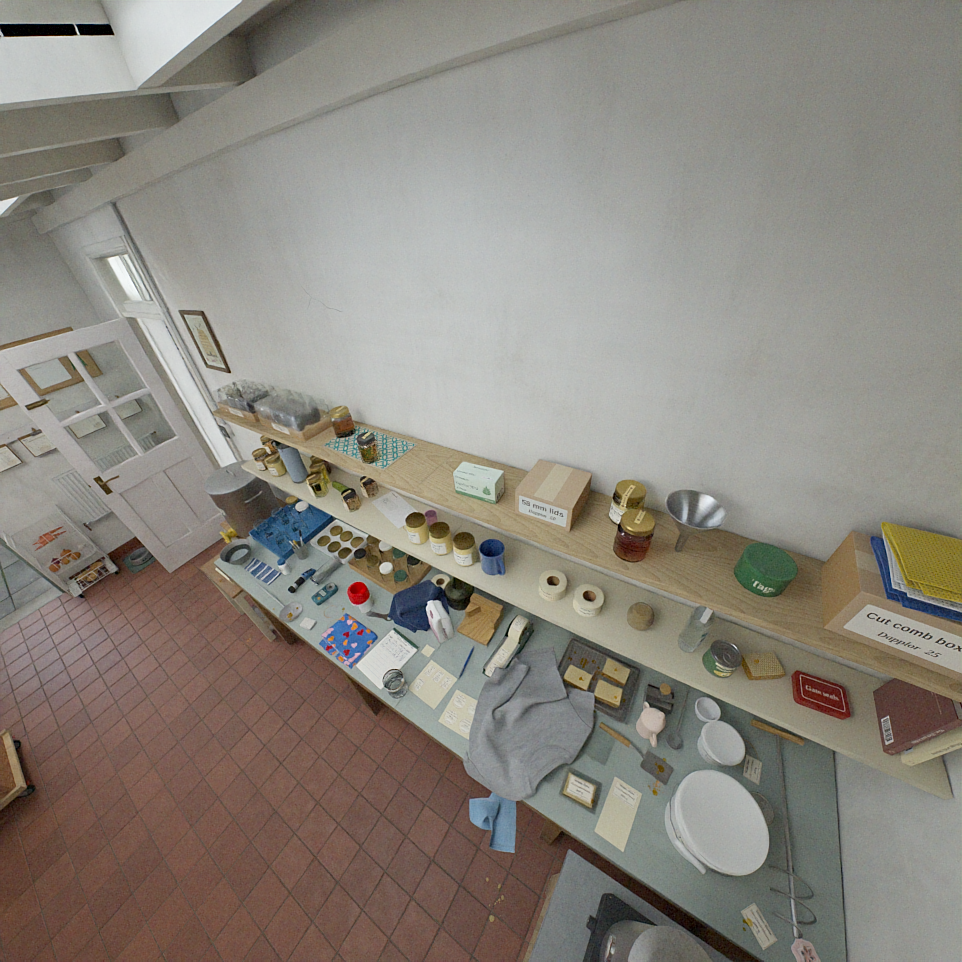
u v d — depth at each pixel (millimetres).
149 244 1561
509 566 1218
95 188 1461
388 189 815
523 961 1150
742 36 424
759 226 524
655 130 524
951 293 450
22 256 2187
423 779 1775
